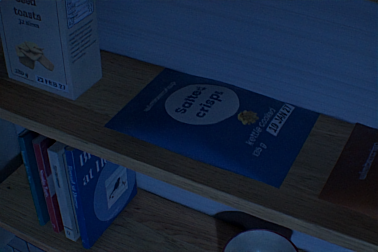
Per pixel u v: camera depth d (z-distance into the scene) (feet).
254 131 2.292
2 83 2.780
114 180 3.225
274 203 2.132
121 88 2.750
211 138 2.249
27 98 2.674
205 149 2.229
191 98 2.439
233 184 2.216
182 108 2.390
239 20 2.547
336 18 2.302
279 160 2.219
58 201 3.052
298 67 2.538
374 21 2.222
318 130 2.503
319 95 2.569
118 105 2.635
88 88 2.748
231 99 2.435
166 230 3.326
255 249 3.086
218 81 2.608
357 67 2.386
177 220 3.393
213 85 2.551
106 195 3.188
